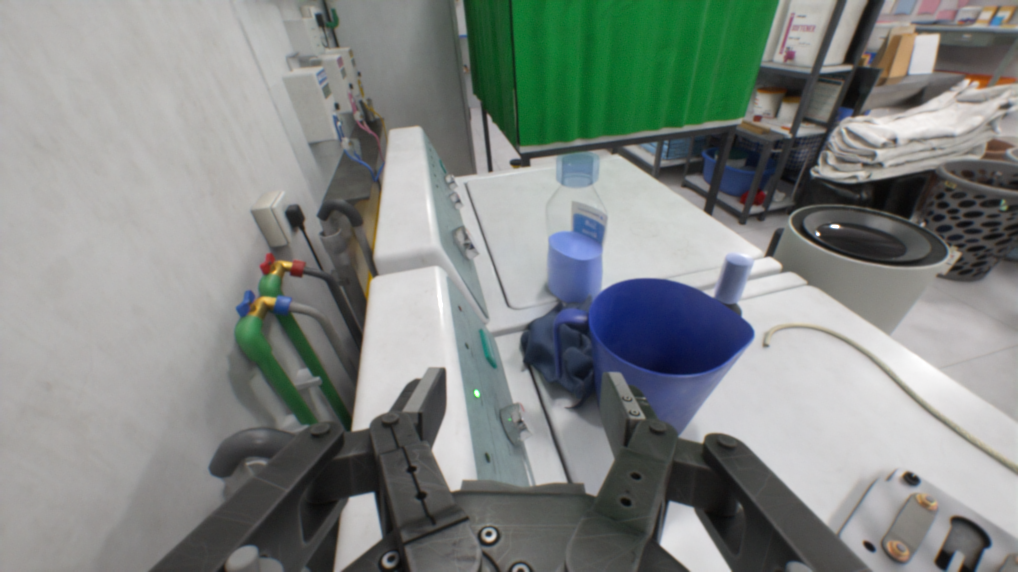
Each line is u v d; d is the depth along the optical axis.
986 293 1.944
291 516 0.088
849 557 0.074
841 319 0.566
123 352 0.407
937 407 0.443
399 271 0.498
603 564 0.063
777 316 0.578
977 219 1.840
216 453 0.434
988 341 1.692
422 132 0.964
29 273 0.333
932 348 1.676
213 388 0.533
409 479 0.085
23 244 0.333
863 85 2.169
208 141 0.639
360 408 0.296
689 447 0.115
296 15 1.277
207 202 0.603
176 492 0.438
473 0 1.703
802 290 0.624
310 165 1.111
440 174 0.892
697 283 0.654
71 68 0.413
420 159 0.775
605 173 1.084
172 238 0.512
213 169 0.637
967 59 4.419
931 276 0.628
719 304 0.394
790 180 2.752
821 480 0.385
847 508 0.363
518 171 1.132
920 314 1.848
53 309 0.346
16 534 0.289
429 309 0.388
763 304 0.602
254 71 0.876
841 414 0.442
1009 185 1.896
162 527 0.412
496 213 0.913
